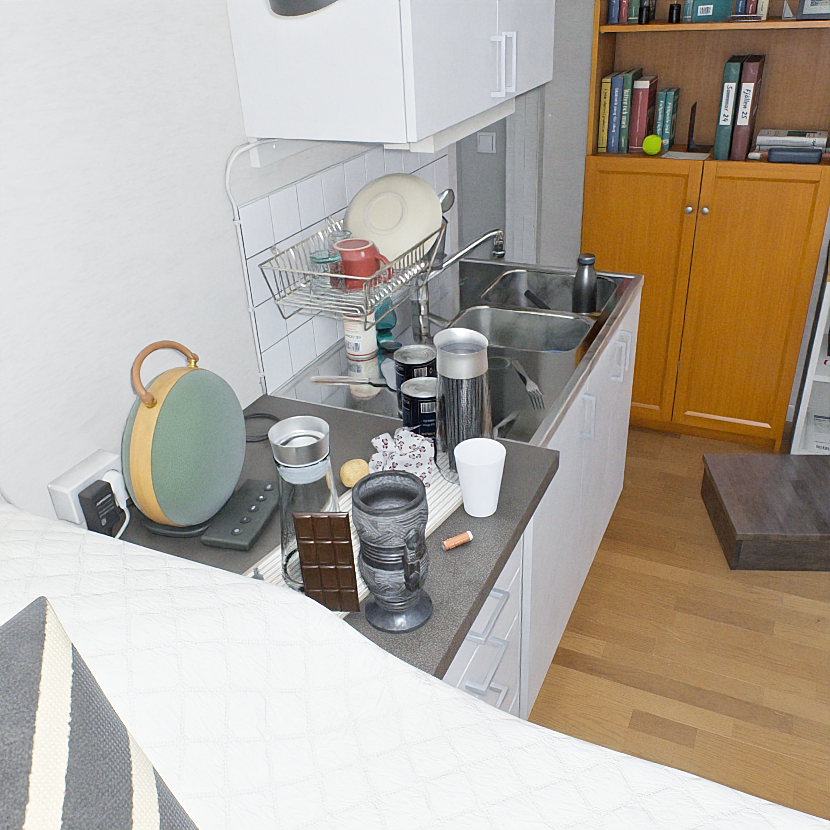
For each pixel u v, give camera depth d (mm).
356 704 835
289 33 1352
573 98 3016
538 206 3213
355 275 1618
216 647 789
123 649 760
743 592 2381
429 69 1343
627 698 2062
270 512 1271
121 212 1243
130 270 1281
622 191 2801
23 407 1139
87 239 1192
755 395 2937
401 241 1724
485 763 777
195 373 1205
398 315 2067
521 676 1751
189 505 1178
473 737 806
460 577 1140
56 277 1153
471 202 3388
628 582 2444
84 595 819
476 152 3277
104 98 1177
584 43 2911
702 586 2413
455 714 835
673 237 2799
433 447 1324
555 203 3234
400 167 2059
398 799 746
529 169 3131
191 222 1391
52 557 882
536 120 3031
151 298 1334
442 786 757
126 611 802
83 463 1246
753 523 2429
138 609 806
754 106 2597
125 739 506
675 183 2713
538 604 1710
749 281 2758
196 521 1222
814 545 2398
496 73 1622
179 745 726
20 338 1115
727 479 2638
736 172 2610
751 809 719
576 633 2270
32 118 1074
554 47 2961
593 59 2652
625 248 2890
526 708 1793
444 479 1355
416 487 1017
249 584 883
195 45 1328
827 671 2106
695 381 3011
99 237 1212
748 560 2446
